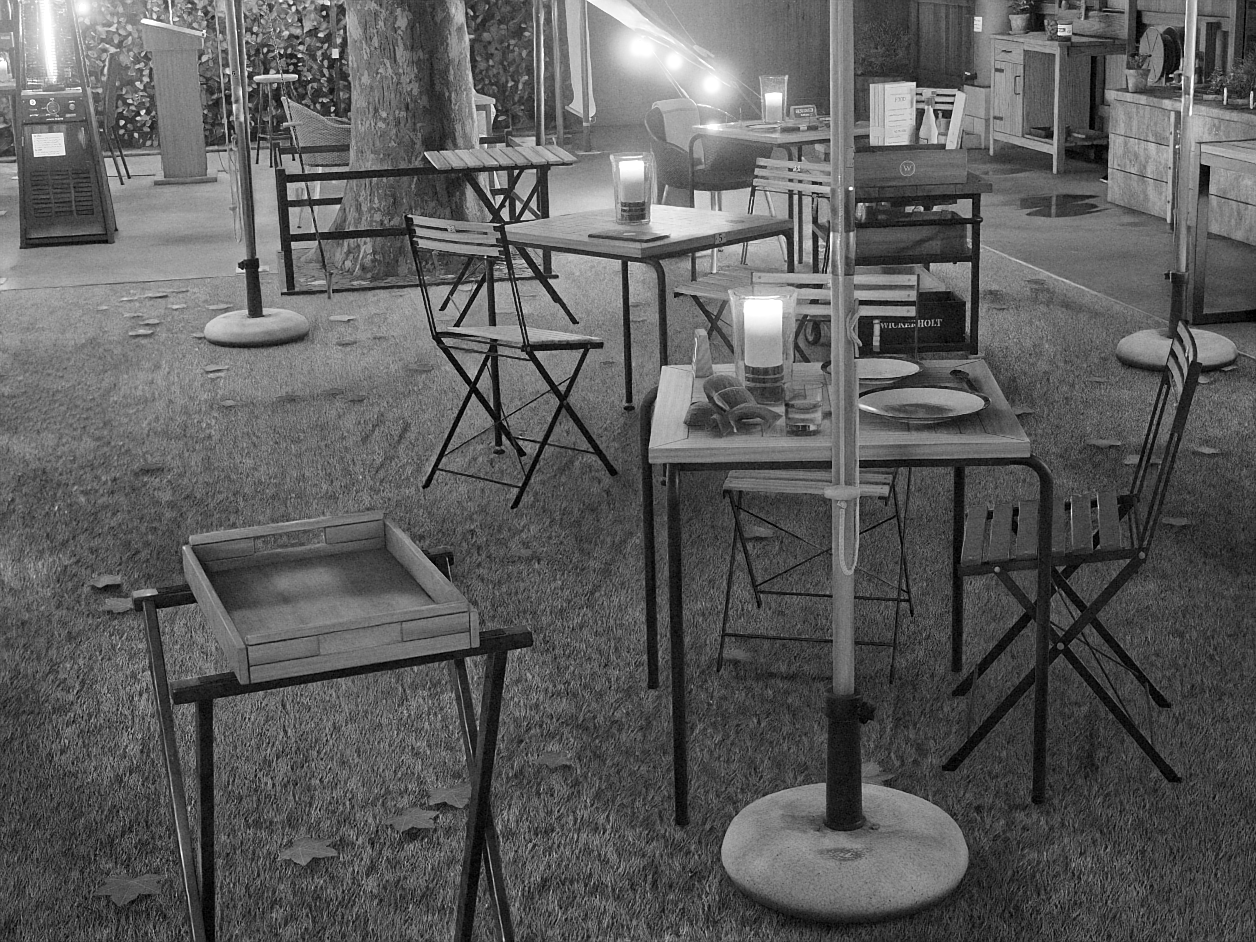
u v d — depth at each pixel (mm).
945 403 3832
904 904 3356
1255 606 4846
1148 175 11000
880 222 6806
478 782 2745
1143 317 8285
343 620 2448
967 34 15896
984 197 11887
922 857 3413
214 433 6837
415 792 3956
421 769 4036
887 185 6836
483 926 3416
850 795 3495
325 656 2448
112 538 5705
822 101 17124
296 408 7157
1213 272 9217
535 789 3940
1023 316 8369
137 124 16071
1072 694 4342
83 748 4217
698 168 10000
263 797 3939
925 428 3677
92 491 6174
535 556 5416
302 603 2684
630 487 6042
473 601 5050
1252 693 4301
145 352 8230
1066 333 7985
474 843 2824
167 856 3696
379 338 8357
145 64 15962
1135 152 11140
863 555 5333
